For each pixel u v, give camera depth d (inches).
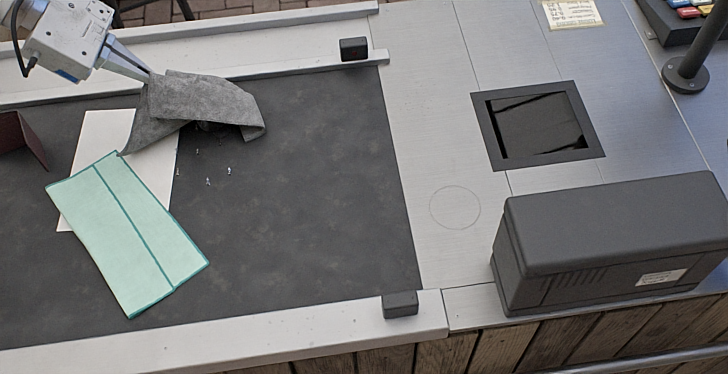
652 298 35.85
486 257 37.36
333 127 42.68
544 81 44.61
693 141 41.66
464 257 37.38
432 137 42.12
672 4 46.25
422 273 36.87
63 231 38.69
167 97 39.48
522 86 44.35
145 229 38.61
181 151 41.79
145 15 97.53
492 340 38.34
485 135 42.11
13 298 36.38
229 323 34.91
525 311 34.72
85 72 35.80
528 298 33.11
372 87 44.53
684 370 52.63
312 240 38.12
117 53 38.17
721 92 43.85
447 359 40.09
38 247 38.12
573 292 33.35
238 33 47.89
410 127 42.59
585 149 41.39
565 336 40.02
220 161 41.31
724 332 44.76
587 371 43.47
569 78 44.73
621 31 47.13
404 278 36.71
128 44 47.43
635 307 37.44
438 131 42.38
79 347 34.30
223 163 41.23
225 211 39.29
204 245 38.04
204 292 36.42
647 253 30.45
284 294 36.28
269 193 39.95
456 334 36.71
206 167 41.08
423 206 39.28
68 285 36.77
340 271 37.01
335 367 38.23
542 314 35.43
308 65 45.09
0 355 34.12
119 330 35.27
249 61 46.34
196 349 34.15
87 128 42.91
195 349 34.15
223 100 40.65
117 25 76.49
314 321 34.90
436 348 37.88
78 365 33.77
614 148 41.44
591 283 32.64
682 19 45.59
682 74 43.84
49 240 38.37
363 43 44.11
